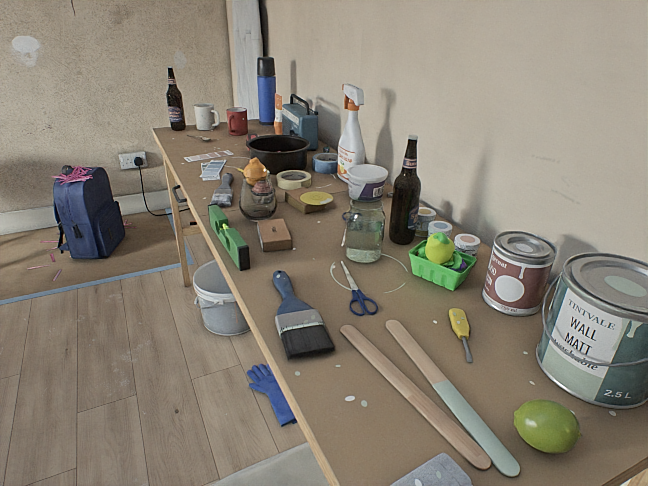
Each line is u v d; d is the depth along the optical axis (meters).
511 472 0.516
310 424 0.574
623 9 0.677
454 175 1.092
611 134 0.730
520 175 0.912
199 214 1.110
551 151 0.836
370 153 1.430
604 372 0.585
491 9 0.897
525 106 0.869
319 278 0.870
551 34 0.791
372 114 1.374
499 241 0.786
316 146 1.564
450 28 1.008
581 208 0.804
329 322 0.754
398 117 1.255
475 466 0.524
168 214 2.829
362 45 1.349
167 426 1.452
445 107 1.073
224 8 2.555
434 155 1.145
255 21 1.984
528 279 0.741
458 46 0.997
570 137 0.796
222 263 0.921
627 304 0.553
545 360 0.658
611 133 0.730
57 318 1.917
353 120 1.246
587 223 0.799
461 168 1.065
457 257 0.835
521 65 0.859
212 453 1.370
